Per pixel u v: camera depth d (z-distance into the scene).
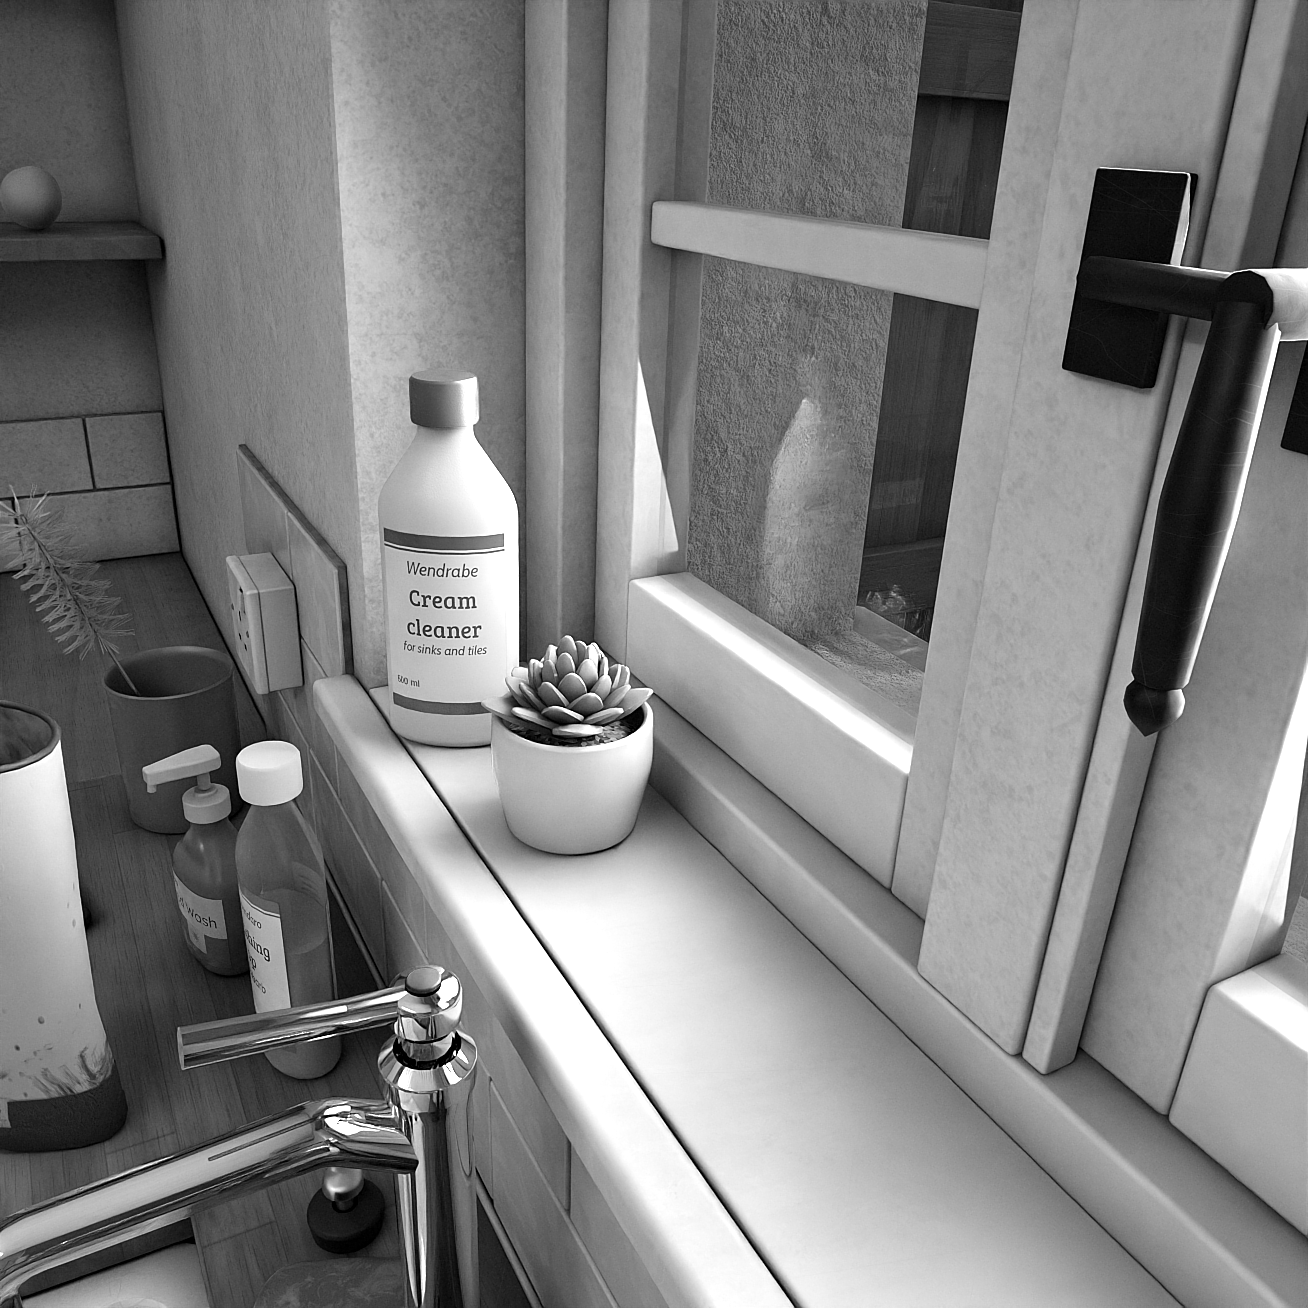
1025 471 0.367
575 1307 0.542
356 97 0.607
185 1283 0.644
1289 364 0.309
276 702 1.031
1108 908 0.388
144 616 1.402
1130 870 0.386
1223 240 0.298
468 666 0.652
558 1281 0.560
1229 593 0.337
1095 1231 0.388
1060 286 0.342
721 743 0.620
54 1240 0.378
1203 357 0.272
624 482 0.669
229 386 1.031
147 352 1.501
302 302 0.729
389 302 0.657
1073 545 0.355
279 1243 0.624
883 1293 0.364
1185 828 0.364
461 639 0.645
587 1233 0.509
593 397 0.682
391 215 0.639
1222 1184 0.371
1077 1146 0.396
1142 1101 0.404
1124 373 0.321
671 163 0.600
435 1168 0.441
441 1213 0.452
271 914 0.677
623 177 0.611
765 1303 0.360
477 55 0.628
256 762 0.659
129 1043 0.755
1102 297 0.310
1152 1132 0.391
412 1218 0.454
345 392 0.670
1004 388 0.401
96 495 1.529
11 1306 0.383
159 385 1.523
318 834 0.953
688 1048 0.461
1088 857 0.376
